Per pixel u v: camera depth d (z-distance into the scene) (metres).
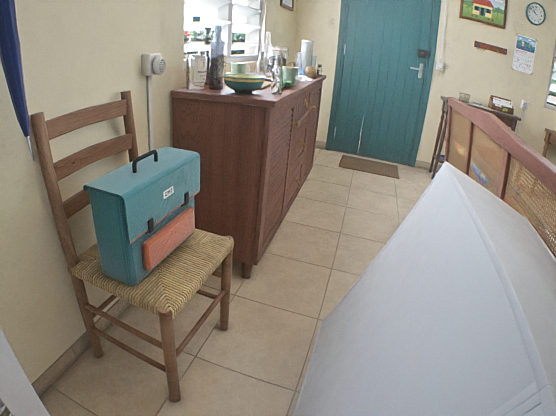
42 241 0.945
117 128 1.173
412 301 0.653
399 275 0.797
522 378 0.261
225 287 1.255
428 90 2.950
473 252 0.515
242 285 1.630
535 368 0.250
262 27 2.386
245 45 2.224
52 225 0.974
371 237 2.048
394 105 3.170
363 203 2.483
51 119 0.856
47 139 0.844
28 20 0.722
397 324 0.660
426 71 2.898
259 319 1.426
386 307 0.767
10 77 0.669
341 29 3.075
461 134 1.688
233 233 1.571
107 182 0.851
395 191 2.714
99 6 0.934
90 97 1.013
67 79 0.906
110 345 1.249
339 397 0.703
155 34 1.237
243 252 1.591
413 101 3.071
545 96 2.404
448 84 2.849
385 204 2.481
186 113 1.425
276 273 1.720
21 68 0.683
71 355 1.130
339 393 0.718
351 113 3.392
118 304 1.378
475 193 0.705
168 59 1.363
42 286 0.969
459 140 1.731
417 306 0.620
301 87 1.659
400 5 2.747
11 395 0.567
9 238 0.826
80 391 1.038
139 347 1.255
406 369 0.521
